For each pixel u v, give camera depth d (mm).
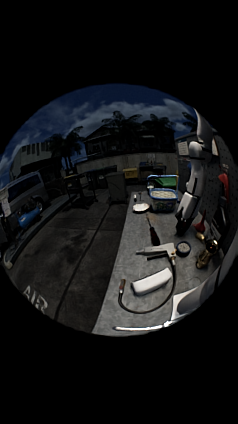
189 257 288
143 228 516
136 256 368
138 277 282
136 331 68
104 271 1151
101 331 75
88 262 1309
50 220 2743
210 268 187
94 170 4625
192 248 319
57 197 5368
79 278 1054
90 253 1470
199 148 194
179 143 615
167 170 4371
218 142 131
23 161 6524
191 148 224
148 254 355
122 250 410
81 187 2719
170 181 1485
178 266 274
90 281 1015
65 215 2883
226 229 161
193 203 303
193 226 432
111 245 1579
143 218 598
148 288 189
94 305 689
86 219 2461
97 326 103
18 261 1109
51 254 1465
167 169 4347
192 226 435
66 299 713
